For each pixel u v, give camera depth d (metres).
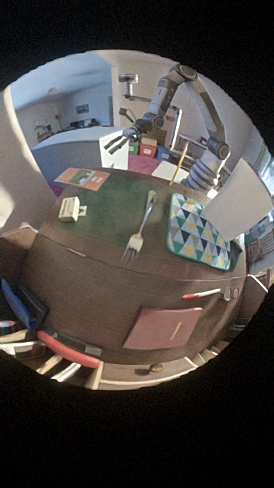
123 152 0.990
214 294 0.109
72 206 0.227
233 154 0.760
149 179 0.307
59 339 0.078
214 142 0.166
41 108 1.616
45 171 1.209
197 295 0.118
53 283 0.160
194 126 0.988
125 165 1.231
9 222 0.328
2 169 0.209
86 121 2.944
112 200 0.263
